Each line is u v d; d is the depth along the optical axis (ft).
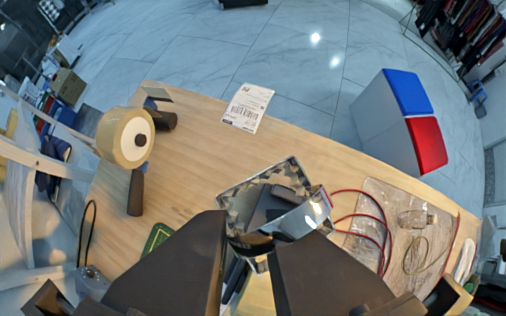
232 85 4.108
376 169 1.037
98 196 1.057
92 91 4.451
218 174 1.075
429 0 2.405
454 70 4.477
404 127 2.179
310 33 4.578
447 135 3.544
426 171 1.849
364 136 3.395
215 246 0.210
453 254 0.721
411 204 0.950
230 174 1.072
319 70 4.163
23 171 0.523
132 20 5.483
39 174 1.521
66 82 3.618
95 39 5.516
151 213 1.021
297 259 0.185
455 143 3.448
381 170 1.033
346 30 4.655
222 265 0.238
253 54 4.364
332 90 3.990
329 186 1.027
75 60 5.282
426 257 0.794
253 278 0.551
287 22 4.743
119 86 4.366
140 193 0.959
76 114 4.057
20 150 0.415
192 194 1.047
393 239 0.899
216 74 4.224
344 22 4.792
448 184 3.137
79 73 4.879
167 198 1.045
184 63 4.398
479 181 2.871
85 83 4.500
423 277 0.748
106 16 6.241
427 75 4.195
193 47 4.561
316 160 1.073
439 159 1.870
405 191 0.979
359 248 0.909
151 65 4.480
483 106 2.964
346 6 5.160
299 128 1.133
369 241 0.913
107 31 5.542
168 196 1.048
